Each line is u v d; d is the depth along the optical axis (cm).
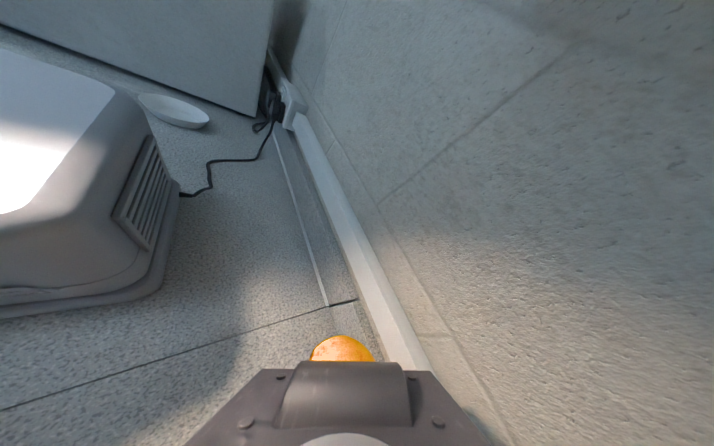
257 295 28.7
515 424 14.2
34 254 10.4
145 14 34.4
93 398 16.4
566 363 12.0
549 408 12.7
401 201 22.3
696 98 8.5
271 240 35.9
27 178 10.1
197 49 40.4
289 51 51.8
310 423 8.0
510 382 14.4
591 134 11.0
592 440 11.3
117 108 15.9
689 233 8.8
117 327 19.5
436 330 19.2
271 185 45.2
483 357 15.8
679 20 8.8
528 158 13.2
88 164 12.3
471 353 16.6
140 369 18.7
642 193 9.7
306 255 38.2
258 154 48.9
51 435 14.6
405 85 21.3
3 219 8.9
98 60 39.7
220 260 28.8
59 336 17.4
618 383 10.5
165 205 25.0
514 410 14.2
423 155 19.7
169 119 38.4
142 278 20.3
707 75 8.3
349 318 28.6
